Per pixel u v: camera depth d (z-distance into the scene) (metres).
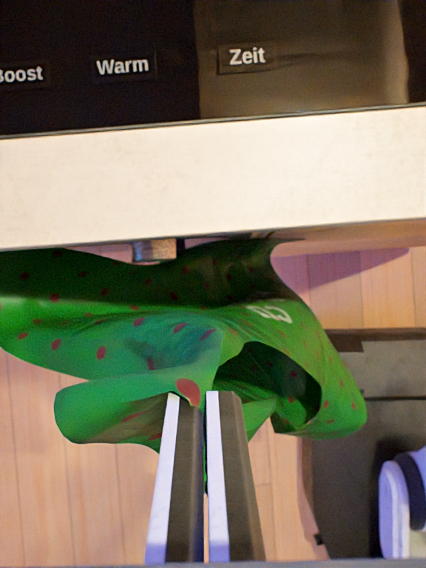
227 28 0.251
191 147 0.254
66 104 0.254
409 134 0.252
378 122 0.252
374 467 1.008
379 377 0.980
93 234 0.256
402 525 0.844
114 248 0.488
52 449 1.191
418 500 0.831
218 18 0.251
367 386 0.981
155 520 0.075
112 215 0.256
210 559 0.068
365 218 0.254
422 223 0.455
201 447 0.097
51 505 1.195
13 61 0.252
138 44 0.252
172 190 0.255
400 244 0.889
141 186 0.255
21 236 0.257
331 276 1.166
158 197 0.255
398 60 0.250
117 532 1.195
